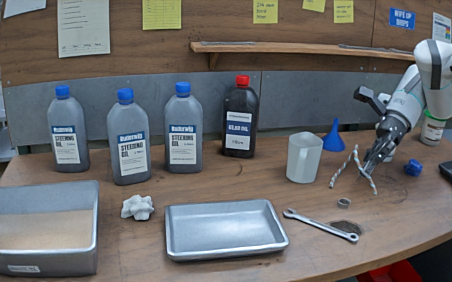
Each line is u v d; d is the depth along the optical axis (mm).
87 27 853
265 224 721
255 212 758
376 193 811
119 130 775
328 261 621
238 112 937
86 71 908
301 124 1150
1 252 476
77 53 875
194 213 736
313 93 1110
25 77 863
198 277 581
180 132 853
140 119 790
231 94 926
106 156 975
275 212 765
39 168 889
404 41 1108
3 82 847
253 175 911
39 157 947
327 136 1078
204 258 612
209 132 1144
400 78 1170
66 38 849
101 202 769
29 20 796
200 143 878
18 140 933
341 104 1154
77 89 921
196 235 681
